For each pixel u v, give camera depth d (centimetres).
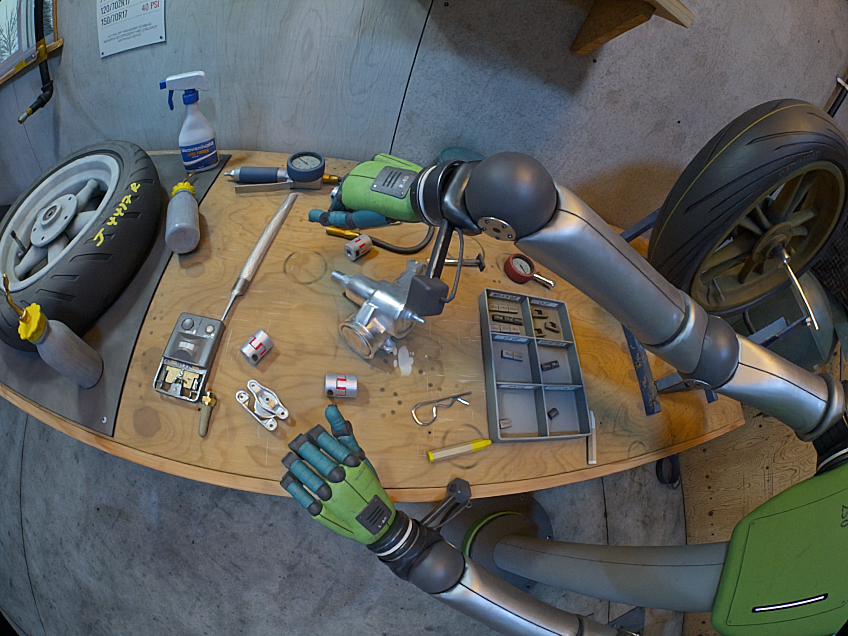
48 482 52.6
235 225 49.3
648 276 24.6
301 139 60.9
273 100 51.6
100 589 40.0
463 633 80.5
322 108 55.1
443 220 26.3
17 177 36.8
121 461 78.4
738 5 20.4
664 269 44.8
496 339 50.3
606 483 130.9
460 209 24.8
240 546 81.0
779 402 22.1
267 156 61.0
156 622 45.5
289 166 52.4
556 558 64.1
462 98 55.1
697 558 29.9
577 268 24.0
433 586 26.1
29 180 41.2
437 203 25.5
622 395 52.4
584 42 39.0
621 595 39.2
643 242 86.8
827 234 28.5
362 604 81.3
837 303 42.7
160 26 29.2
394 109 56.9
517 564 77.0
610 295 25.3
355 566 89.7
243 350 36.4
